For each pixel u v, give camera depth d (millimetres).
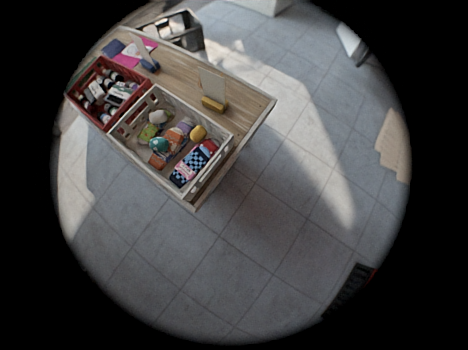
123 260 1009
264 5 1566
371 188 1146
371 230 1062
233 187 1148
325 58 1490
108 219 1081
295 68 1440
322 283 975
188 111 598
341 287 958
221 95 593
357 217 1090
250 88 707
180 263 1015
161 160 573
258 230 1073
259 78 1401
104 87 651
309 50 1515
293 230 1073
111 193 1131
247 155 1212
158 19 1324
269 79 1399
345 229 1069
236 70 1424
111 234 1054
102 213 1091
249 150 1222
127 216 1090
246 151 1220
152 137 606
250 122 662
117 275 979
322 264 1010
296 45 1530
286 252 1035
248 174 1174
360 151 1226
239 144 636
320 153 1218
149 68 701
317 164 1195
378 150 1225
